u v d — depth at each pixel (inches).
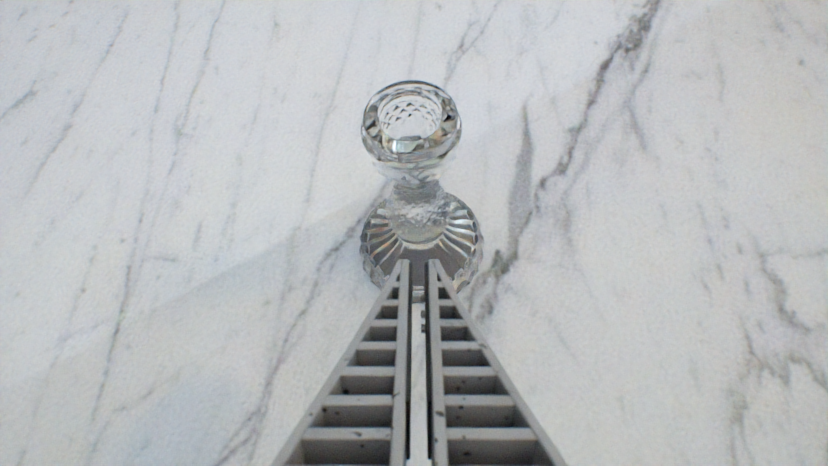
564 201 12.40
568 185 12.58
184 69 14.87
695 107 13.40
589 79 13.98
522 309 11.29
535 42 14.66
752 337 10.79
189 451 10.36
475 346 6.24
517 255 11.85
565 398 10.44
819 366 10.48
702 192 12.32
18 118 14.36
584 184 12.57
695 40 14.39
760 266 11.45
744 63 13.95
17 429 10.72
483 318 11.24
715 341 10.79
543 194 12.51
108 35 15.61
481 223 12.25
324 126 13.74
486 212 12.37
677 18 14.78
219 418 10.61
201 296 11.79
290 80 14.50
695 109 13.38
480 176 12.82
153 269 12.15
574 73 14.10
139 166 13.46
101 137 13.93
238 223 12.58
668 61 14.11
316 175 13.07
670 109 13.42
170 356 11.22
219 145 13.63
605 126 13.29
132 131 13.97
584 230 12.04
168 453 10.36
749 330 10.86
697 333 10.88
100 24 15.83
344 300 11.58
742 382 10.42
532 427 5.18
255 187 13.00
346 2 15.75
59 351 11.40
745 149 12.78
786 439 9.93
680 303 11.18
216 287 11.87
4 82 14.97
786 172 12.44
